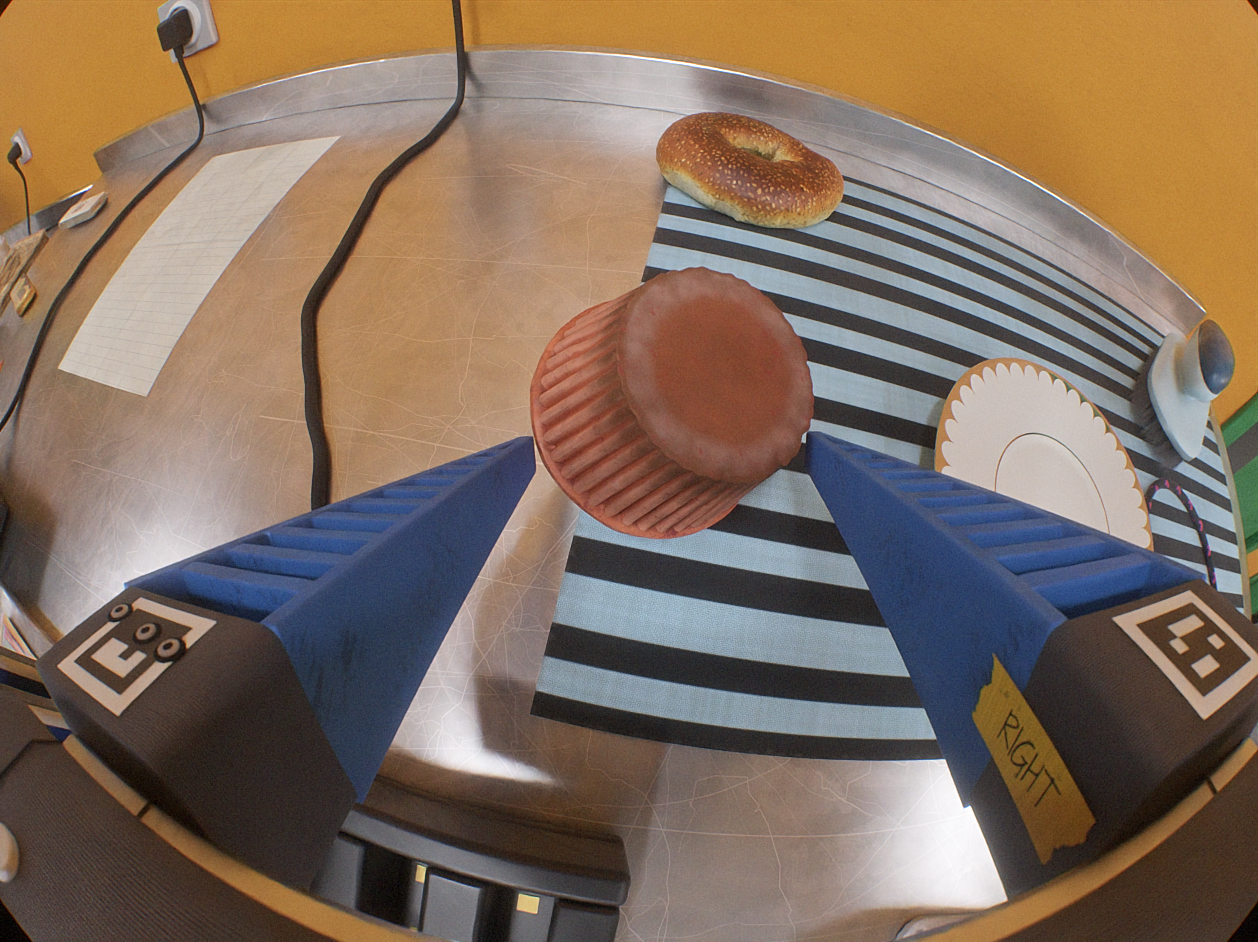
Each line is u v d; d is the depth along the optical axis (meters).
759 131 0.261
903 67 0.249
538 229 0.250
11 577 0.135
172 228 0.263
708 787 0.146
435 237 0.246
